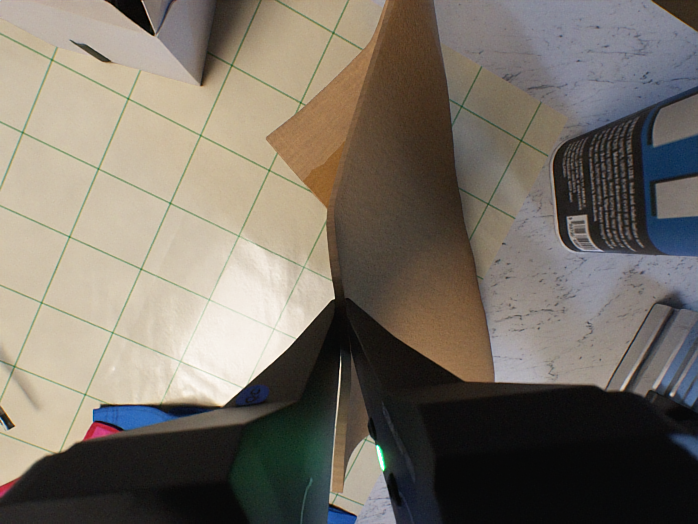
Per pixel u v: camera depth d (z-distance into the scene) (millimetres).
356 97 206
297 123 203
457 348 166
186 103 203
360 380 84
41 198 203
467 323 171
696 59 224
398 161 128
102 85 199
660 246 164
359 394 127
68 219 206
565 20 215
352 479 240
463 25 210
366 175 116
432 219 151
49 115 199
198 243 213
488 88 215
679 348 214
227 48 201
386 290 141
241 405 51
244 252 216
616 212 180
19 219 204
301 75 206
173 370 221
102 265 211
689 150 140
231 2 199
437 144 148
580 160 198
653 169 156
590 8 215
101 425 216
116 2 154
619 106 224
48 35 176
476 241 226
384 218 130
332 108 206
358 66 204
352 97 206
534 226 229
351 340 90
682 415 213
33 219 205
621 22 217
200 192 210
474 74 214
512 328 236
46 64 195
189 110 204
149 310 216
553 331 239
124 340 217
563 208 219
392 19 107
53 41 185
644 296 241
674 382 219
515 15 212
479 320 179
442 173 153
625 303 240
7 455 220
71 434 221
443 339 161
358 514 243
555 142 222
